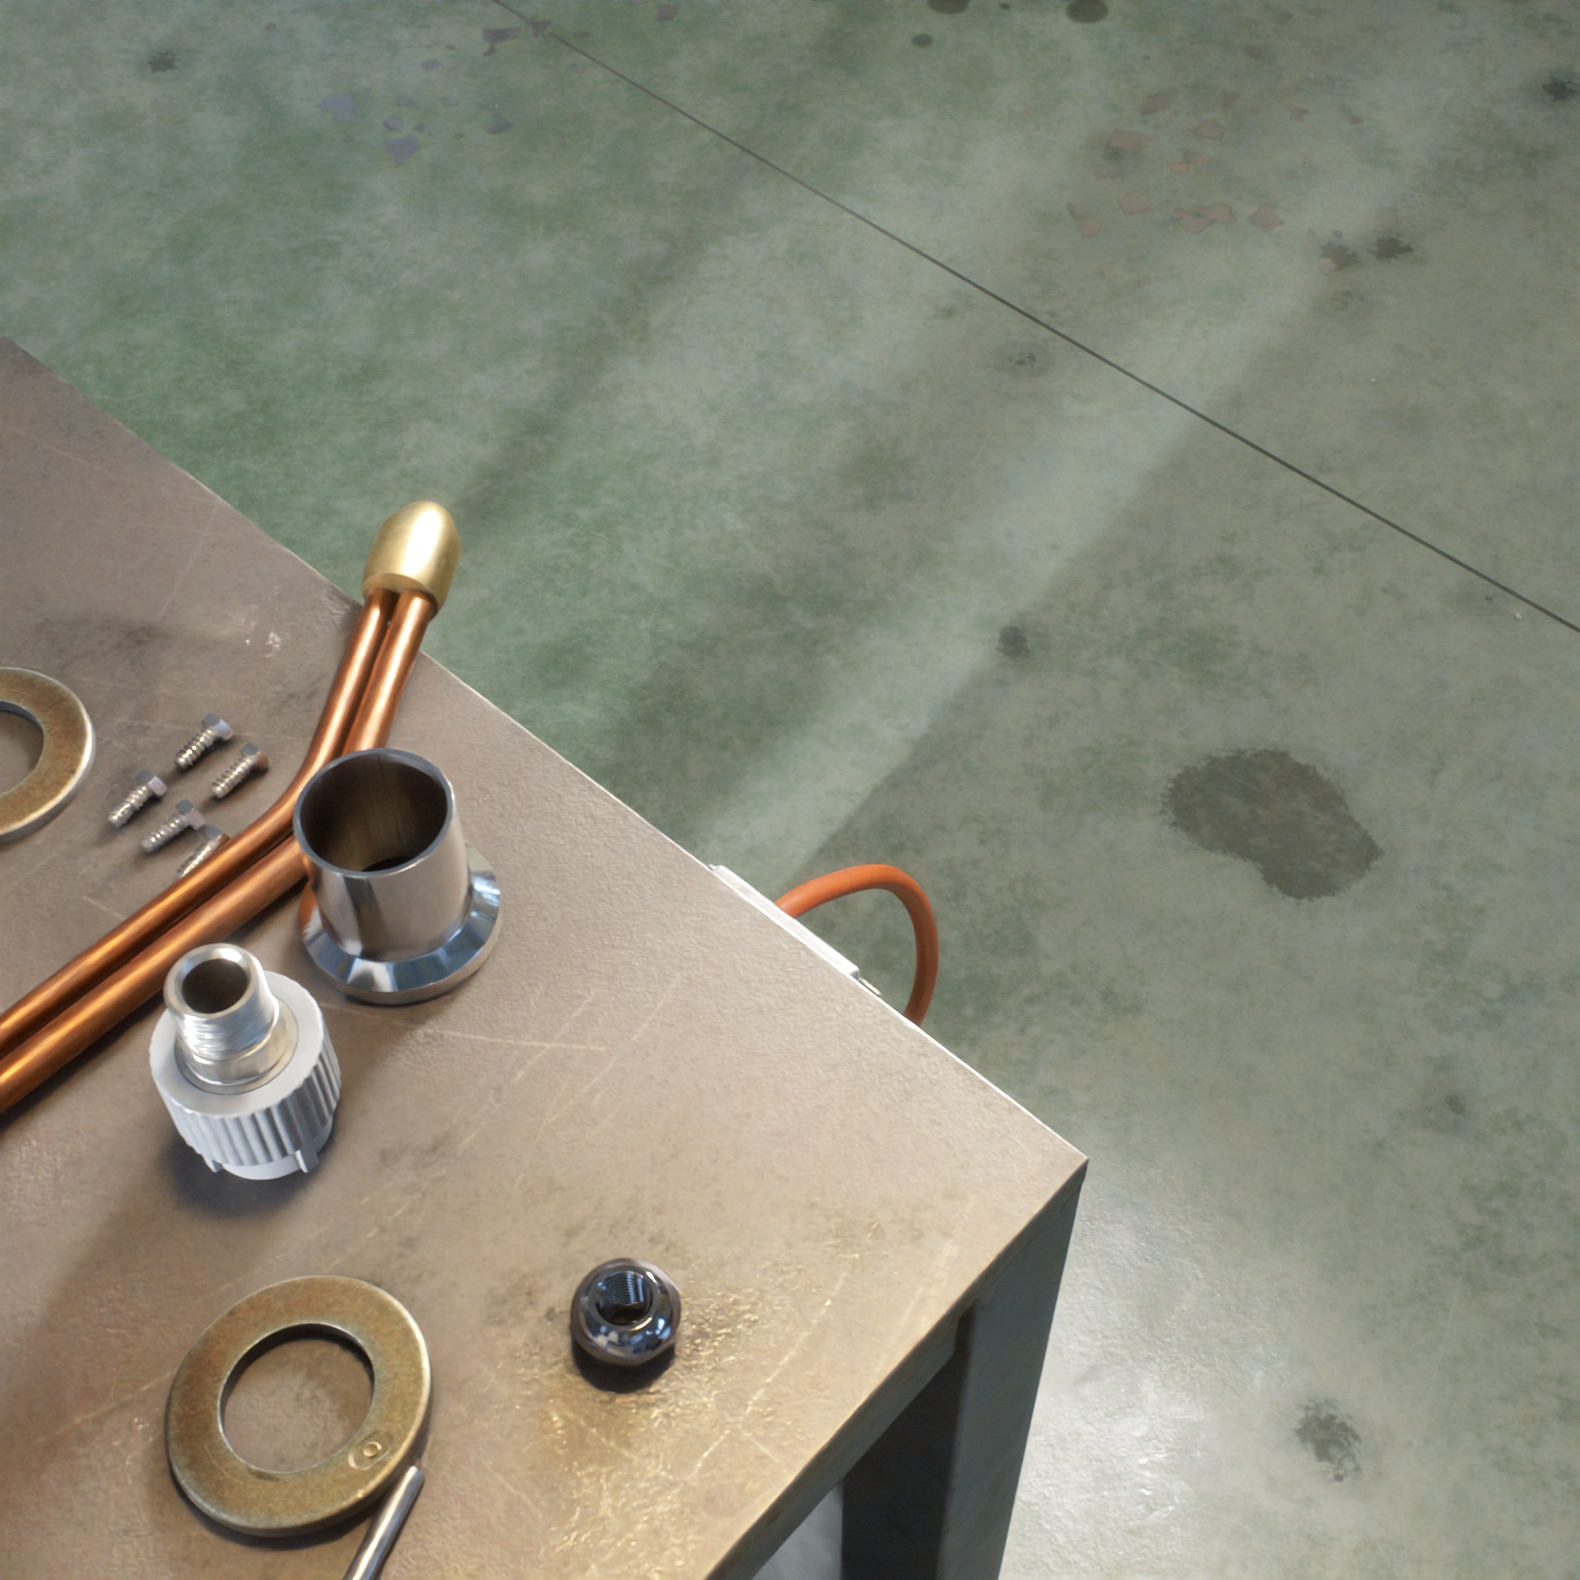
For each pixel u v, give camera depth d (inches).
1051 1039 57.87
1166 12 82.47
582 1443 19.69
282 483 69.64
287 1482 19.18
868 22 82.48
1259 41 81.40
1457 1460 51.49
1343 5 82.46
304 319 73.86
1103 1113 56.63
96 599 25.41
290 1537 19.28
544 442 70.53
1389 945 59.39
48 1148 21.44
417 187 77.58
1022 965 59.17
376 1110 21.61
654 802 62.41
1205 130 78.59
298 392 71.92
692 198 77.09
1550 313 73.07
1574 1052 57.49
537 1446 19.69
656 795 62.55
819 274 74.82
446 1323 20.35
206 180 77.87
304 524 68.64
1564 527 67.77
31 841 23.49
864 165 77.95
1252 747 63.22
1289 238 75.40
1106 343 72.70
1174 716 63.90
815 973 22.42
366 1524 19.33
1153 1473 51.36
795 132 79.01
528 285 74.70
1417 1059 57.42
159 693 24.61
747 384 71.89
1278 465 69.47
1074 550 67.60
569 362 72.58
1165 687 64.51
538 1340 20.24
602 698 64.58
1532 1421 52.00
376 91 80.56
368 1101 21.66
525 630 66.09
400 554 24.88
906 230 76.00
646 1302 20.02
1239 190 76.84
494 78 80.92
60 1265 20.75
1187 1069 57.32
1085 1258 54.38
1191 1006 58.39
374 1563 18.90
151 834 23.27
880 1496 27.22
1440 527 67.87
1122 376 71.83
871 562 67.45
